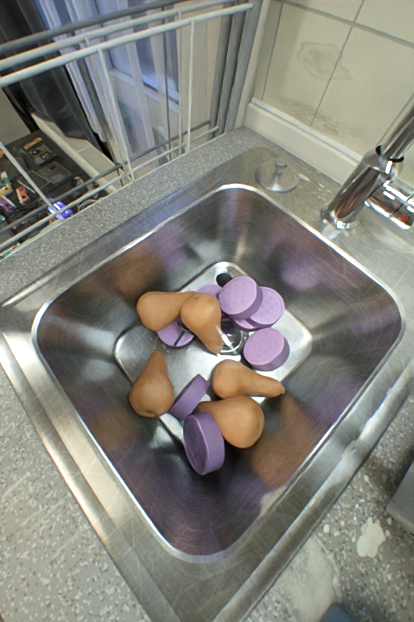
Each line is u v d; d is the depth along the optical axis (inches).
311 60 8.91
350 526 5.89
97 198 32.42
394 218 7.89
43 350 7.93
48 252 9.32
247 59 9.51
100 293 10.26
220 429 9.77
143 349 14.45
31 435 6.66
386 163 6.99
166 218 9.96
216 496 8.29
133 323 14.75
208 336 12.39
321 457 6.48
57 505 5.99
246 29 8.53
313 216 10.15
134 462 7.52
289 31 8.75
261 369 12.48
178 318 14.30
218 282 15.94
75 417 6.84
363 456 6.44
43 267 9.02
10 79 5.30
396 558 5.59
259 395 11.90
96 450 6.50
